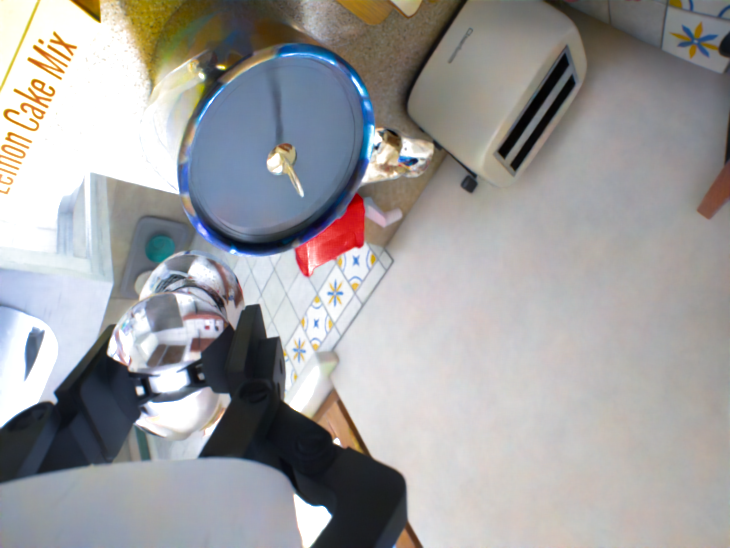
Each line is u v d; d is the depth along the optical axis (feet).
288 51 0.839
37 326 1.814
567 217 2.008
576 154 1.991
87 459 0.330
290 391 3.085
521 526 1.976
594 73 1.933
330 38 1.555
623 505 1.645
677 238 1.611
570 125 2.022
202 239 5.003
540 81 1.559
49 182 2.903
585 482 1.782
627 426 1.683
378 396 2.783
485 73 1.651
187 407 0.386
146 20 1.103
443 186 2.582
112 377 0.369
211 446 0.271
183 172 0.875
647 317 1.678
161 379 0.368
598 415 1.788
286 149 1.050
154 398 0.370
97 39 1.056
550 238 2.067
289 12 1.377
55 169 2.873
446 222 2.543
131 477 0.216
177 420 0.387
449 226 2.525
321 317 3.229
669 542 1.511
